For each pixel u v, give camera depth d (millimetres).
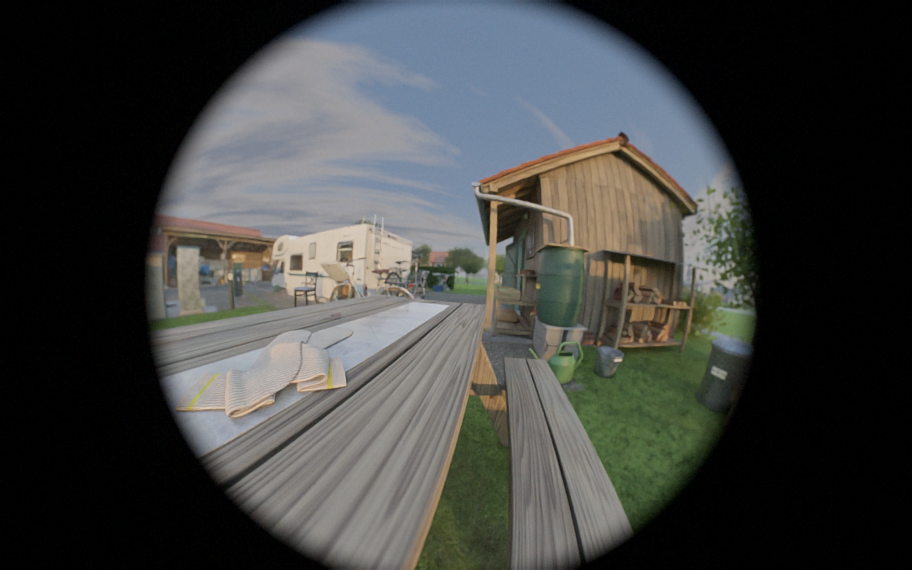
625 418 609
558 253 1520
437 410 156
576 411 807
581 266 1447
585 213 1832
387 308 658
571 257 1448
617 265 1756
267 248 7444
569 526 92
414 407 157
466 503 350
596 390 962
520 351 1883
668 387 680
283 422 88
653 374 934
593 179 1733
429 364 259
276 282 4802
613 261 1771
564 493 161
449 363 267
